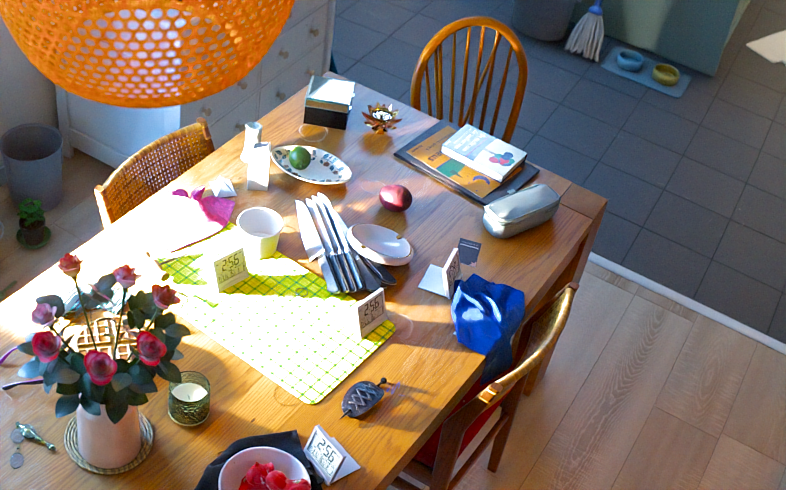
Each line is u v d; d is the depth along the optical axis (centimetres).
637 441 294.2
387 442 207.9
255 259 251.7
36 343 176.3
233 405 216.8
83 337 227.9
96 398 177.1
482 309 234.7
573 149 410.1
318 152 281.4
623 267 354.2
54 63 153.4
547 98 439.6
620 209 379.7
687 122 425.0
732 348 321.6
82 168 404.6
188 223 260.7
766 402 302.5
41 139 386.4
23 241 371.4
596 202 266.6
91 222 379.4
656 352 322.0
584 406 306.0
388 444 207.5
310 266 249.7
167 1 185.7
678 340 325.7
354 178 276.2
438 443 243.0
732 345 322.6
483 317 232.3
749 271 350.5
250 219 255.6
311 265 250.0
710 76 454.7
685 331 328.8
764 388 307.1
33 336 178.0
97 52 363.5
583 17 461.0
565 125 423.4
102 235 259.9
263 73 391.2
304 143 288.8
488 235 257.2
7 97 379.4
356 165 280.6
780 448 287.8
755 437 292.0
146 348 177.8
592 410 304.6
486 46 473.9
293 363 225.3
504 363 233.5
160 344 178.6
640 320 333.7
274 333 232.4
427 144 285.2
